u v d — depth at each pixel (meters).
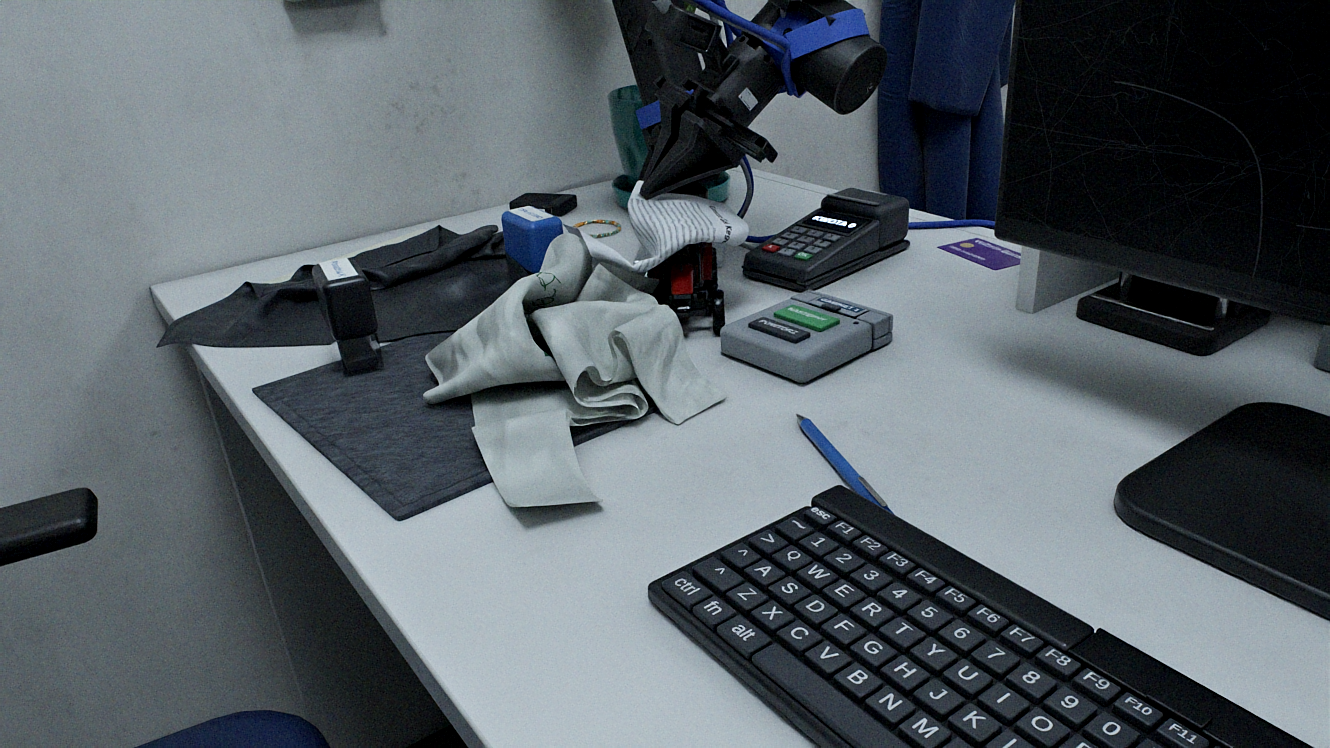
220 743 0.783
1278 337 0.756
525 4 1.156
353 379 0.763
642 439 0.661
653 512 0.581
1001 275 0.909
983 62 1.472
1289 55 0.480
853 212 0.958
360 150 1.098
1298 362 0.716
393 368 0.778
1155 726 0.393
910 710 0.404
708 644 0.462
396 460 0.644
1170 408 0.663
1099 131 0.572
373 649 1.303
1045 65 0.587
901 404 0.688
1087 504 0.565
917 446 0.635
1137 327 0.765
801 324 0.757
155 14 0.936
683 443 0.654
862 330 0.749
